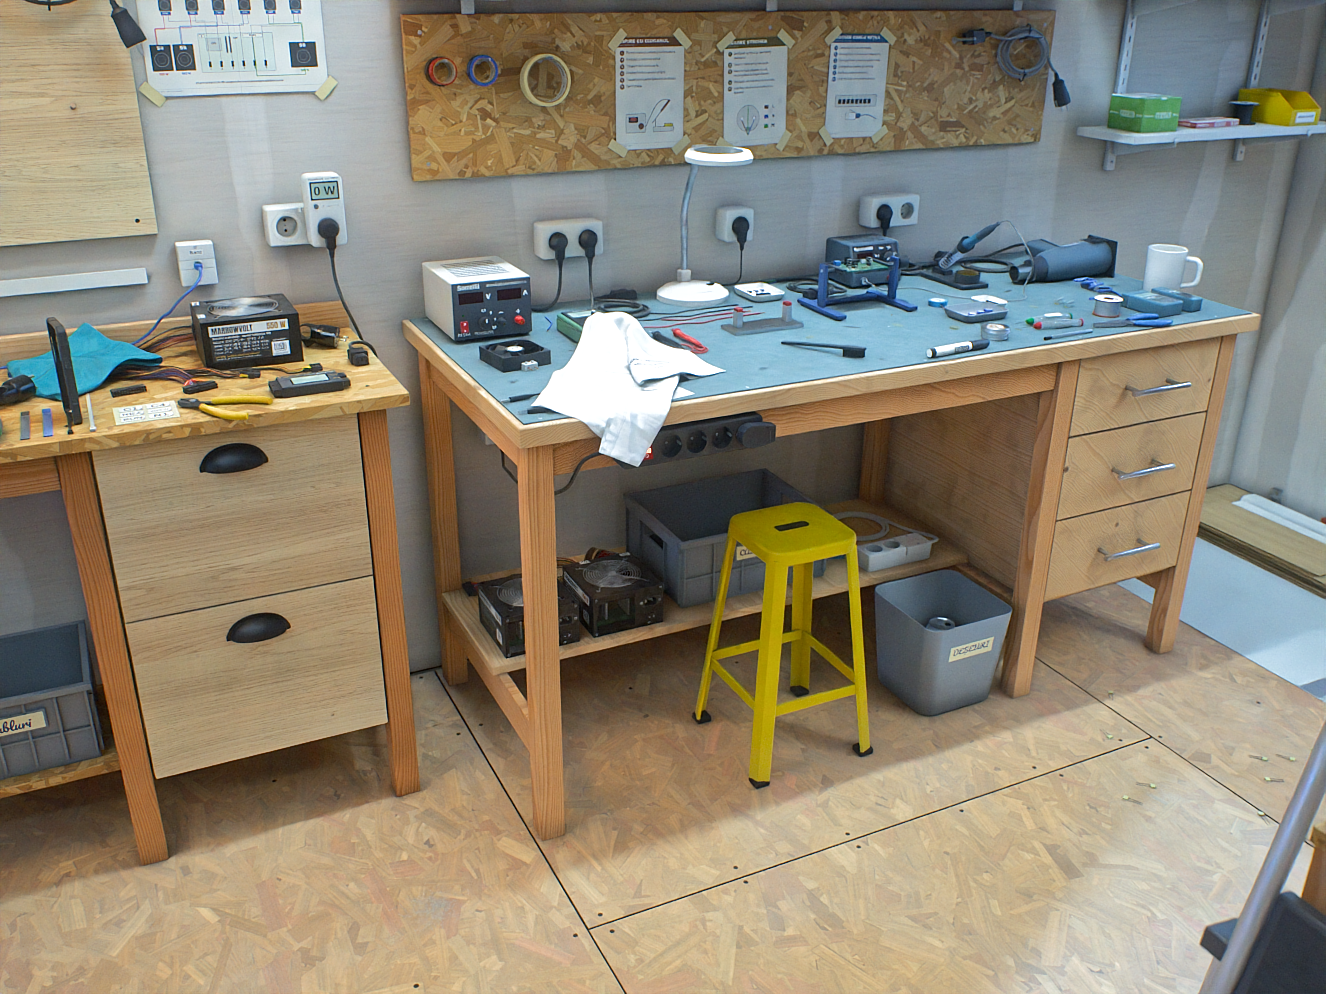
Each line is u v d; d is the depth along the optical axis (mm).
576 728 2482
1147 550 2544
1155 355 2399
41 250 2036
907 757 2400
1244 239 3324
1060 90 2768
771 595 2198
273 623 2007
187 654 1977
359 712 2161
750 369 2071
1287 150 3271
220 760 2074
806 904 2020
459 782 2314
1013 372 2258
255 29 2054
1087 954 1920
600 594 2350
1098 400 2374
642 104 2389
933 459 2776
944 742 2448
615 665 2707
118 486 1830
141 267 2116
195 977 1860
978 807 2258
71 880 2054
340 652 2100
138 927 1956
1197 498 2622
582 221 2413
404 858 2115
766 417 2046
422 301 2363
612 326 2102
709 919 1986
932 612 2690
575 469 1912
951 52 2662
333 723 2145
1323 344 3321
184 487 1875
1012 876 2086
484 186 2333
